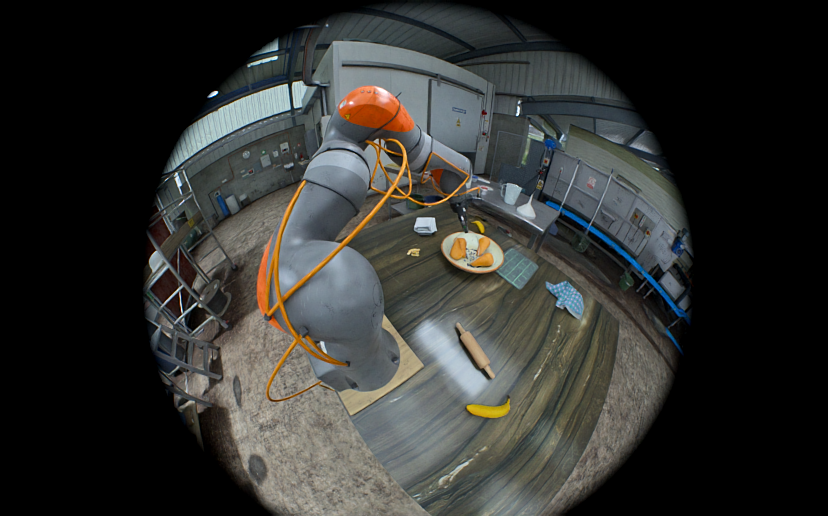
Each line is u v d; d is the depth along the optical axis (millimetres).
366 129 291
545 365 503
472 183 1544
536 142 2294
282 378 1044
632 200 1272
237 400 774
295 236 222
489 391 465
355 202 284
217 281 1363
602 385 385
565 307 681
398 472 294
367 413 418
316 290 192
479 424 394
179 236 617
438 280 799
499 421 392
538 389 446
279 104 3198
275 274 165
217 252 2361
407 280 796
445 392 472
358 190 272
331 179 231
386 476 652
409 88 2362
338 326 215
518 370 505
